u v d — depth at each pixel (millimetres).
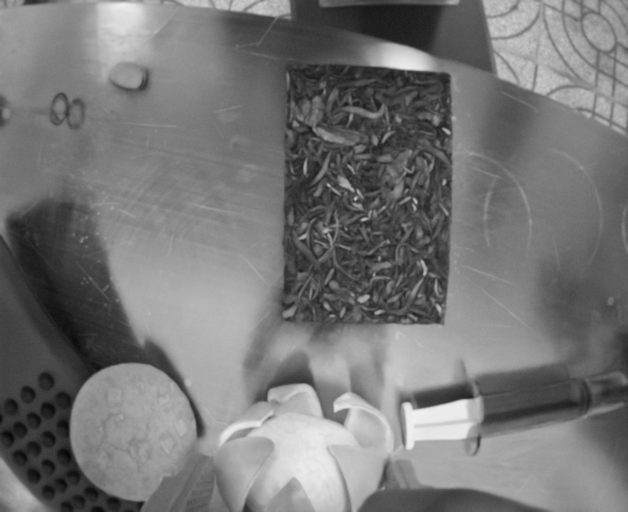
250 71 246
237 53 245
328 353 267
